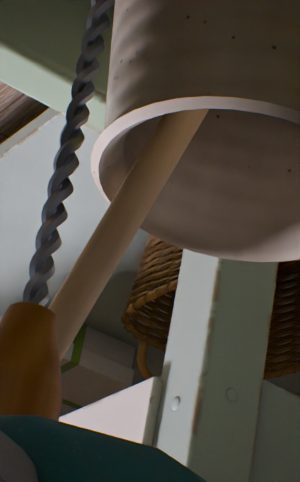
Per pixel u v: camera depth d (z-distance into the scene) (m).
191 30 0.296
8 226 1.733
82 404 2.028
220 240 0.337
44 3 0.372
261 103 0.283
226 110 0.358
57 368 0.217
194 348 1.010
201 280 1.042
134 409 1.028
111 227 0.311
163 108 0.289
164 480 0.107
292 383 1.997
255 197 0.342
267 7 0.295
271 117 0.357
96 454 0.104
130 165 0.325
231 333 1.015
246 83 0.288
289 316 1.672
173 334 1.043
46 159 1.585
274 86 0.288
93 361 1.924
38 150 1.571
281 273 1.711
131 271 1.784
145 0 0.310
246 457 0.986
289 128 0.353
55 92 0.375
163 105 0.289
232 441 0.984
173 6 0.302
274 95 0.286
